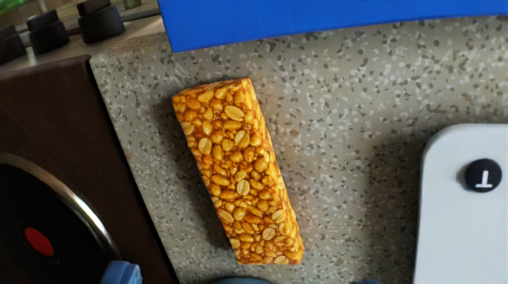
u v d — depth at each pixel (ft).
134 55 0.753
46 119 0.953
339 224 0.795
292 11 0.530
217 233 0.919
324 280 0.887
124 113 0.831
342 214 0.780
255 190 0.757
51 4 4.426
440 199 0.627
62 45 1.118
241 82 0.670
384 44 0.596
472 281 0.686
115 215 1.045
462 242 0.652
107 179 0.983
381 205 0.741
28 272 1.373
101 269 1.161
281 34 0.553
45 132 0.978
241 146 0.717
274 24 0.547
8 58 1.180
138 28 1.040
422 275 0.716
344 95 0.659
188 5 0.573
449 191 0.614
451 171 0.596
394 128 0.658
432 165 0.603
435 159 0.596
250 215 0.792
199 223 0.922
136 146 0.866
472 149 0.567
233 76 0.708
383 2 0.485
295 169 0.763
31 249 1.279
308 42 0.634
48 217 1.121
